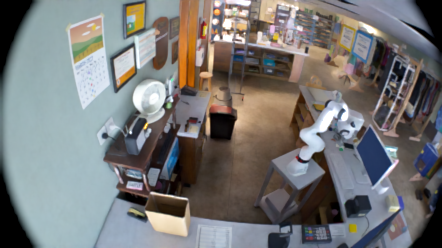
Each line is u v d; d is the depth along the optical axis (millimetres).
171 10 1827
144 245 1009
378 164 1345
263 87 4990
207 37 4378
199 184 2543
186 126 1934
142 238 1045
